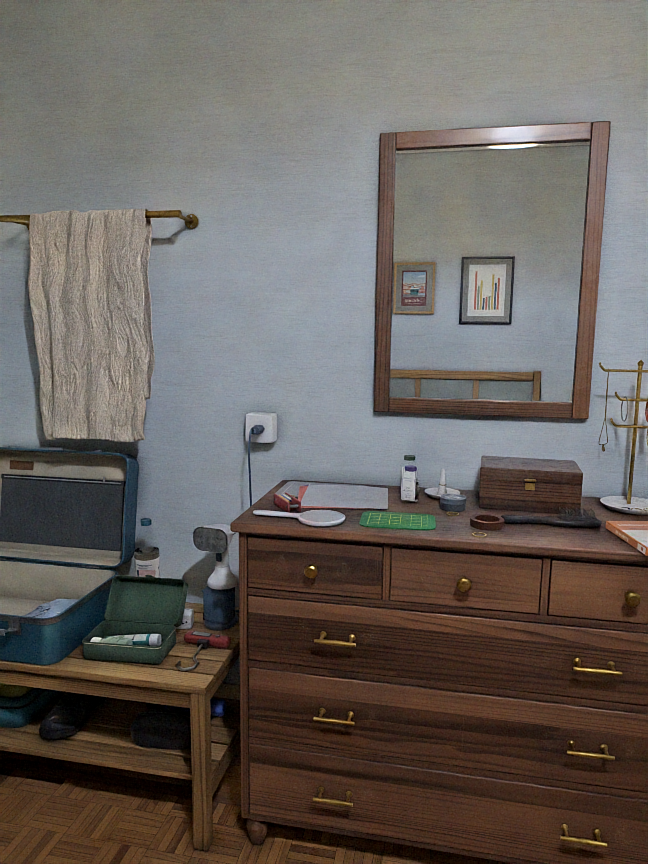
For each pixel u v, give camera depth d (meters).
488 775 1.509
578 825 1.479
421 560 1.462
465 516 1.602
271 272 1.926
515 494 1.651
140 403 1.907
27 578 2.062
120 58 1.923
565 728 1.452
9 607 2.018
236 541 2.078
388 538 1.455
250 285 1.945
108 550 2.092
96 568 2.011
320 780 1.598
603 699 1.424
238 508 2.060
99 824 1.749
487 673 1.470
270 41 1.828
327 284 1.897
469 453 1.885
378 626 1.507
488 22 1.708
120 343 1.899
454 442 1.889
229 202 1.920
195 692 1.592
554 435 1.829
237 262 1.942
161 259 1.990
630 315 1.742
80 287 1.890
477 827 1.531
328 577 1.514
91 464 2.112
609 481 1.817
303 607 1.539
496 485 1.660
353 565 1.497
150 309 1.890
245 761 1.637
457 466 1.898
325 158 1.845
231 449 2.035
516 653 1.449
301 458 1.992
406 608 1.490
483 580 1.440
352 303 1.890
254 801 1.646
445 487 1.789
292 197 1.880
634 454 1.690
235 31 1.844
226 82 1.870
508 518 1.540
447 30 1.731
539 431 1.835
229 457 2.041
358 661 1.530
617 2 1.641
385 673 1.521
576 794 1.469
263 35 1.830
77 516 2.113
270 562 1.539
